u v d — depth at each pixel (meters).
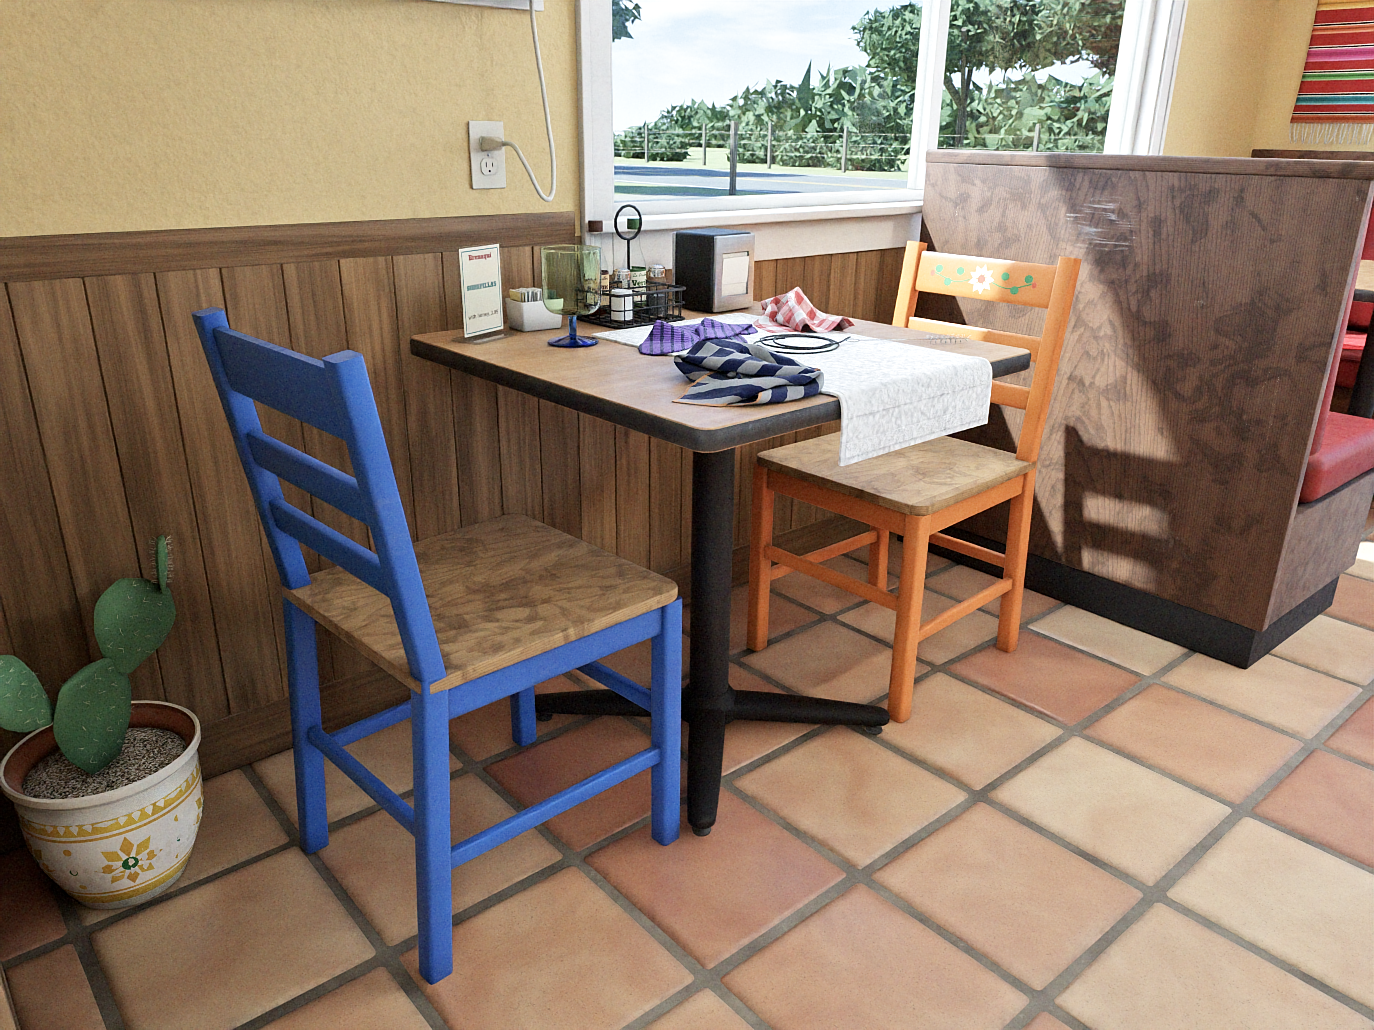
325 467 1.220
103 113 1.420
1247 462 2.100
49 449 1.490
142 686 1.675
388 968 1.399
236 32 1.500
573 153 1.927
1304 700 2.091
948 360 1.582
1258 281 2.007
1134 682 2.156
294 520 1.358
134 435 1.560
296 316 1.670
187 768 1.495
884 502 1.880
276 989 1.357
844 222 2.454
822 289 2.483
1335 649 2.302
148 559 1.625
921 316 2.639
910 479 1.971
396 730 1.942
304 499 1.767
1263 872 1.600
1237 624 2.196
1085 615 2.449
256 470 1.382
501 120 1.813
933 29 2.575
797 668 2.188
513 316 1.788
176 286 1.540
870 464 2.057
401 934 1.454
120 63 1.417
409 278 1.780
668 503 2.345
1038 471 2.478
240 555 1.721
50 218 1.414
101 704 1.449
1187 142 3.484
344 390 1.052
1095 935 1.471
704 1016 1.326
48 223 1.414
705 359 1.425
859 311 2.597
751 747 1.905
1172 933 1.476
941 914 1.506
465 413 1.929
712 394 1.342
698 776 1.728
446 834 1.312
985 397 1.597
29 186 1.388
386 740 1.909
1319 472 2.132
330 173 1.645
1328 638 2.352
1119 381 2.271
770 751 1.901
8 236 1.388
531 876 1.575
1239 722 2.010
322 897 1.519
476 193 1.821
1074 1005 1.351
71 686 1.402
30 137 1.374
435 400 1.880
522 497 2.070
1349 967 1.420
